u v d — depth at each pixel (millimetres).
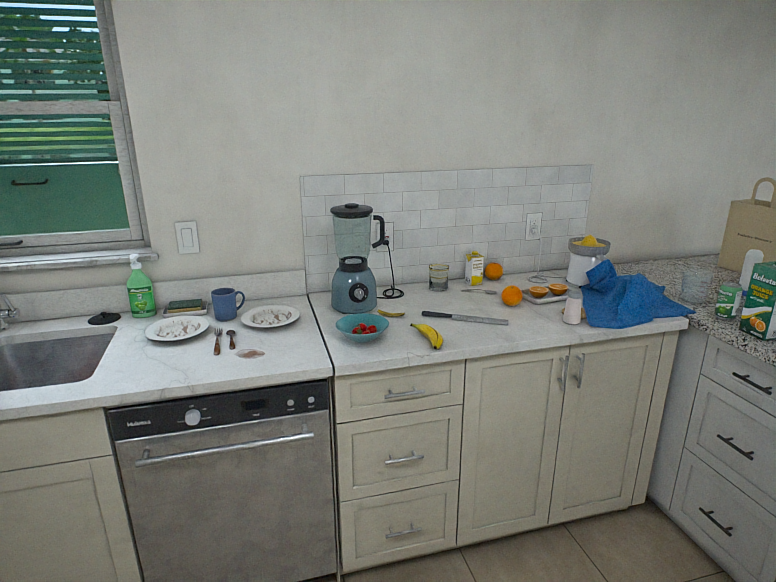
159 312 1882
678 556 1978
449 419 1704
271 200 1916
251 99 1787
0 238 1802
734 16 2166
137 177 1846
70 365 1783
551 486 1931
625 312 1793
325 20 1767
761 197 2522
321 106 1854
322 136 1889
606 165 2238
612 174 2261
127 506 1517
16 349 1724
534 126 2092
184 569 1622
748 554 1729
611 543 2038
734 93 2289
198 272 1931
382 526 1788
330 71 1824
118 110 1770
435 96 1949
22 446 1355
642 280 1849
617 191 2296
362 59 1839
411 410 1652
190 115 1754
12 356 1725
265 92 1791
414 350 1586
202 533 1596
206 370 1473
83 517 1475
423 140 1992
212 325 1770
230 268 1958
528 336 1677
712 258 2477
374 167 1976
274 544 1682
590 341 1714
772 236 2128
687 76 2200
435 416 1685
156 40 1658
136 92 1691
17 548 1453
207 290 1940
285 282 2009
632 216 2360
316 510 1681
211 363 1512
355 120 1901
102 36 1725
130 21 1624
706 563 1948
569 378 1782
